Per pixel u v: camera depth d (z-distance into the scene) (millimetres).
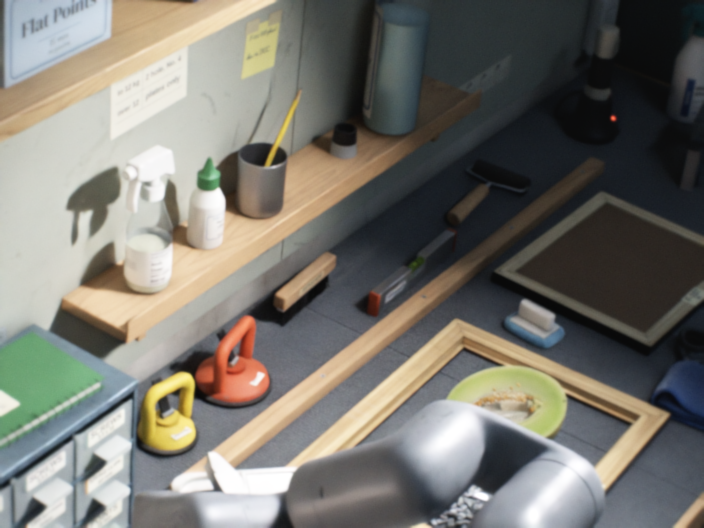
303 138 2672
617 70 3553
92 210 2286
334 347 2690
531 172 3181
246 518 1774
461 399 2501
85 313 2286
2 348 2190
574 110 3393
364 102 2732
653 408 2602
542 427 2445
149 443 2443
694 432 2596
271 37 2484
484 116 3186
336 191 2575
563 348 2742
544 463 1615
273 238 2473
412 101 2710
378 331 2697
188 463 2436
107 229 2331
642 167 3235
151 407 2408
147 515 1809
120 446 2178
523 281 2852
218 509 1753
